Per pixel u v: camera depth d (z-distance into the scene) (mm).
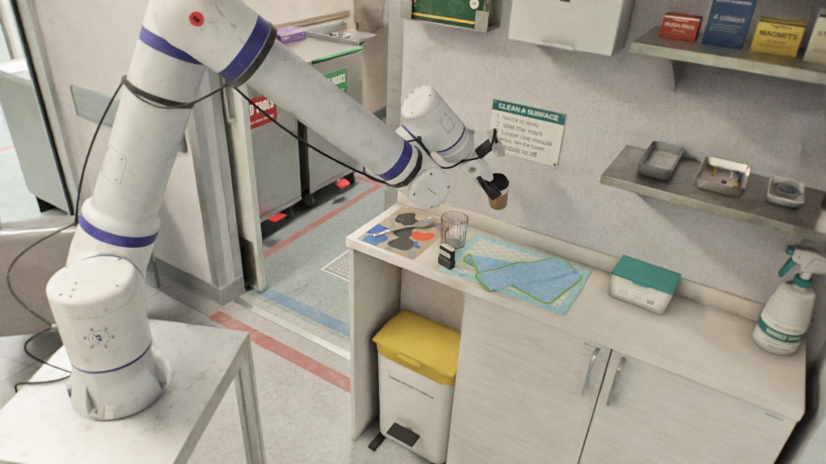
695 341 1363
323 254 3278
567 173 1570
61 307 1032
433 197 1257
